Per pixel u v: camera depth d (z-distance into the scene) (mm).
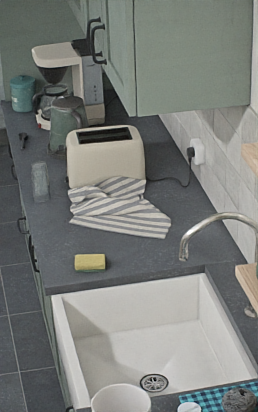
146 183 3094
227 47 2303
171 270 2641
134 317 2703
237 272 1893
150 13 2202
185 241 2240
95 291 2613
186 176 3130
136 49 2250
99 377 2545
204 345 2658
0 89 5124
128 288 2634
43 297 3564
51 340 3462
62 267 2663
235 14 2253
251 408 2066
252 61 2343
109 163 2990
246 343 2330
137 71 2286
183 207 2947
